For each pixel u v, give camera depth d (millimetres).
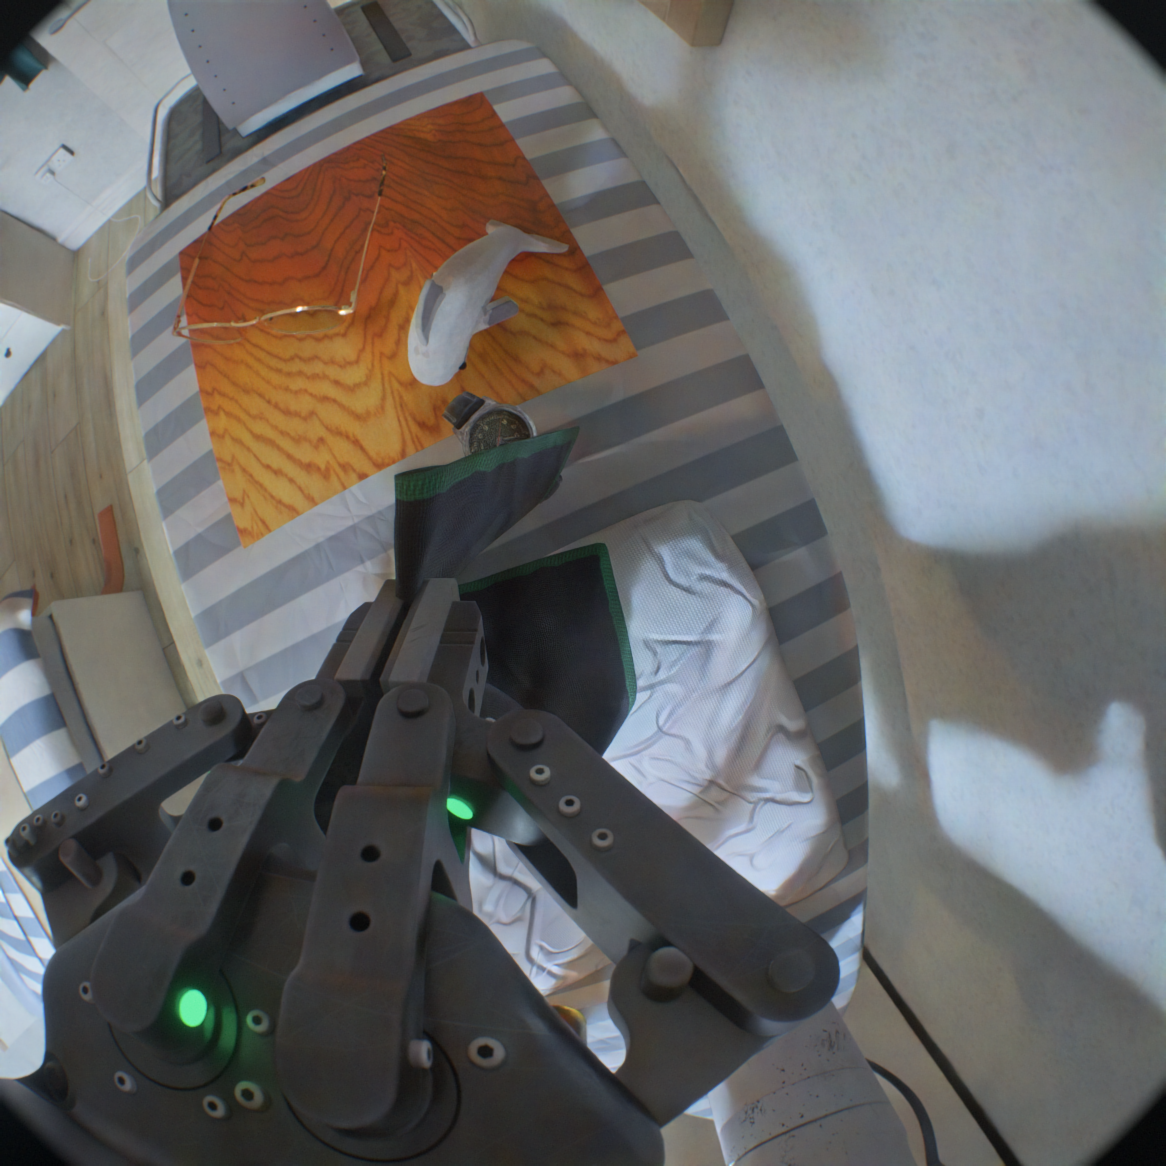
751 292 338
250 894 51
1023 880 234
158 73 559
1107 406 112
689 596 222
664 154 325
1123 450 112
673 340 284
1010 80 65
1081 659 166
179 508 283
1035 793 217
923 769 367
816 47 131
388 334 280
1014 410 165
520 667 222
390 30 266
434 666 98
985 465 199
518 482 150
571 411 285
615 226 279
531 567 230
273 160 268
